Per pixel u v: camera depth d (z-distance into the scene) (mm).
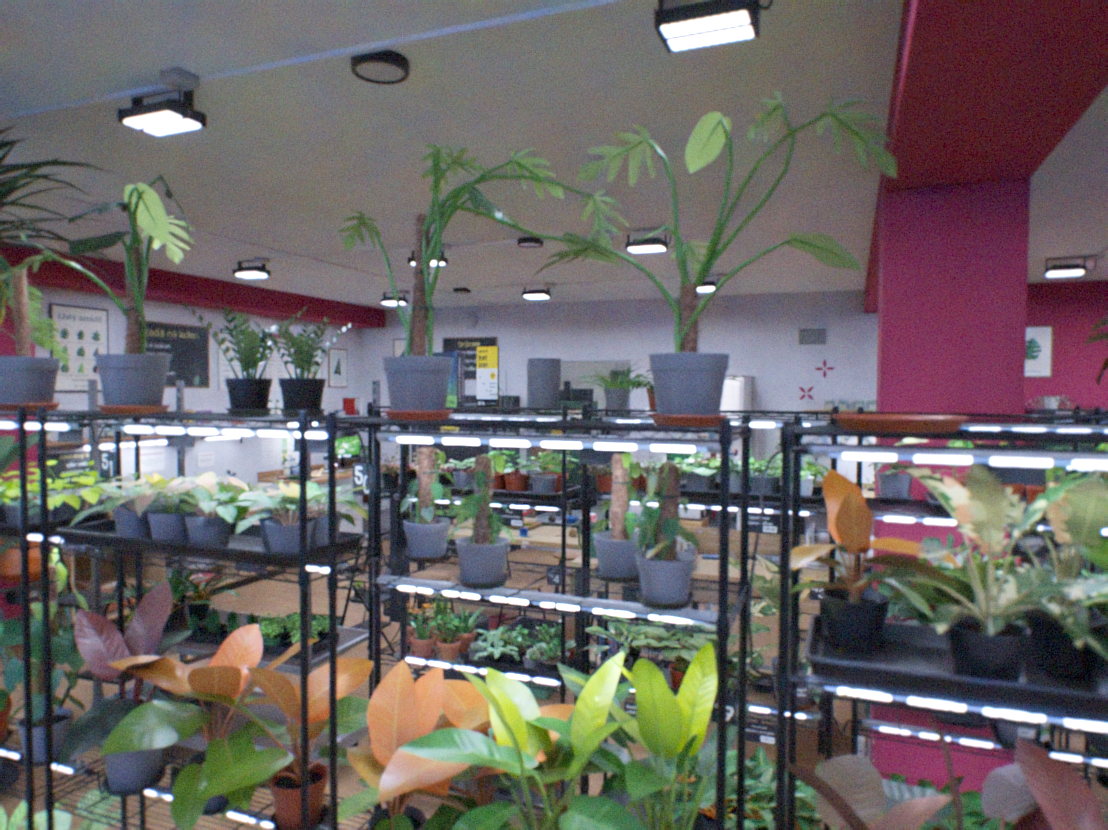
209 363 7334
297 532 1900
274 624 3572
